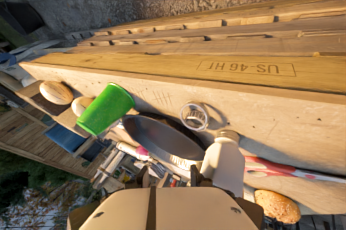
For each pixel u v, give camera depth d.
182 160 0.437
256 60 0.201
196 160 0.385
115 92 0.249
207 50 0.291
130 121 0.359
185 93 0.185
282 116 0.141
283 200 0.278
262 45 0.256
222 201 0.077
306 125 0.136
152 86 0.209
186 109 0.214
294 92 0.128
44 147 3.697
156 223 0.057
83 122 0.215
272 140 0.176
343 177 0.167
